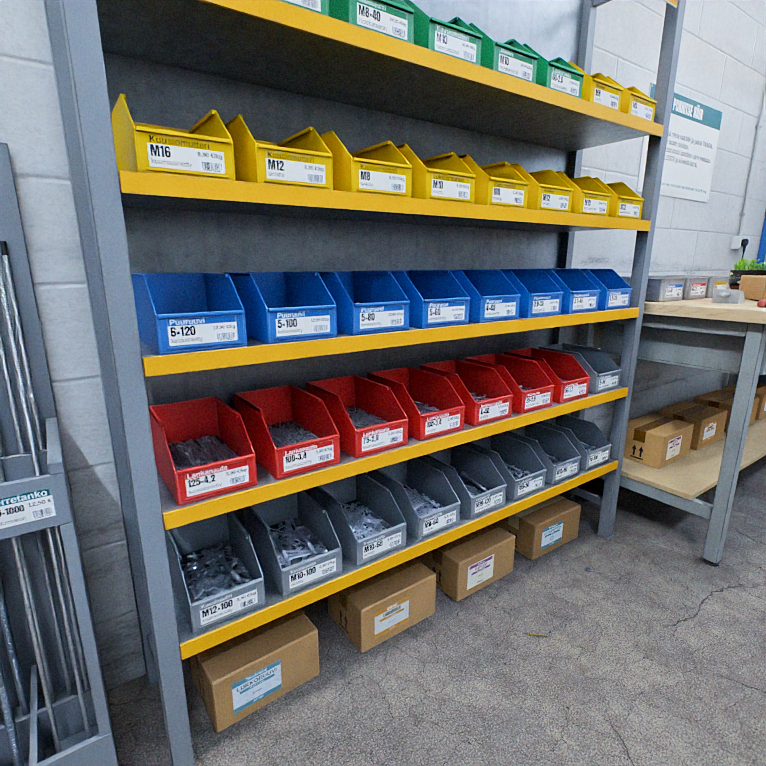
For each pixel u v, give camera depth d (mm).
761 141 2666
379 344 1026
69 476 1044
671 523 1958
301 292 1083
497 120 1352
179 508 860
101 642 1158
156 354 804
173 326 798
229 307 923
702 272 2585
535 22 1518
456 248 1525
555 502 1843
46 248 939
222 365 841
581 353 1782
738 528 1921
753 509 2069
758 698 1172
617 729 1094
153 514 830
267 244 1172
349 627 1343
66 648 1096
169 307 1008
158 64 968
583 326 1956
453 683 1214
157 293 989
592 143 1614
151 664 1197
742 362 1521
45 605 1052
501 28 1446
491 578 1585
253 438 1055
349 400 1322
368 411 1281
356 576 1128
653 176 1521
